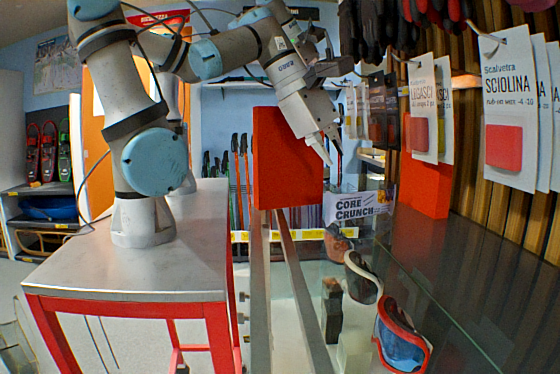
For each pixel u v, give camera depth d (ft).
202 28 7.764
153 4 7.268
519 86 0.811
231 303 3.889
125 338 4.766
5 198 6.663
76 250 1.405
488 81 0.975
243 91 8.348
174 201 2.490
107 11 0.895
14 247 6.976
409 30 2.029
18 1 4.259
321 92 1.543
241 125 8.571
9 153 6.823
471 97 1.780
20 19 5.282
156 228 1.583
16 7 4.475
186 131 2.709
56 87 7.512
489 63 0.941
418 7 1.306
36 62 7.150
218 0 7.595
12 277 5.940
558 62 0.737
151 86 6.654
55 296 1.032
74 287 1.044
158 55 1.419
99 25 0.912
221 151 8.683
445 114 1.500
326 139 8.281
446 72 1.409
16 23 5.402
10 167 6.916
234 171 8.858
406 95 2.693
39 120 7.654
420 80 1.520
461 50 1.843
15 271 6.292
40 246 7.907
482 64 0.985
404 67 2.733
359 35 2.573
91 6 0.839
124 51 1.036
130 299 1.090
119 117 1.074
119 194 1.510
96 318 5.190
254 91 8.381
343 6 2.539
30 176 7.648
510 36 0.782
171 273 1.267
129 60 1.066
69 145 7.848
